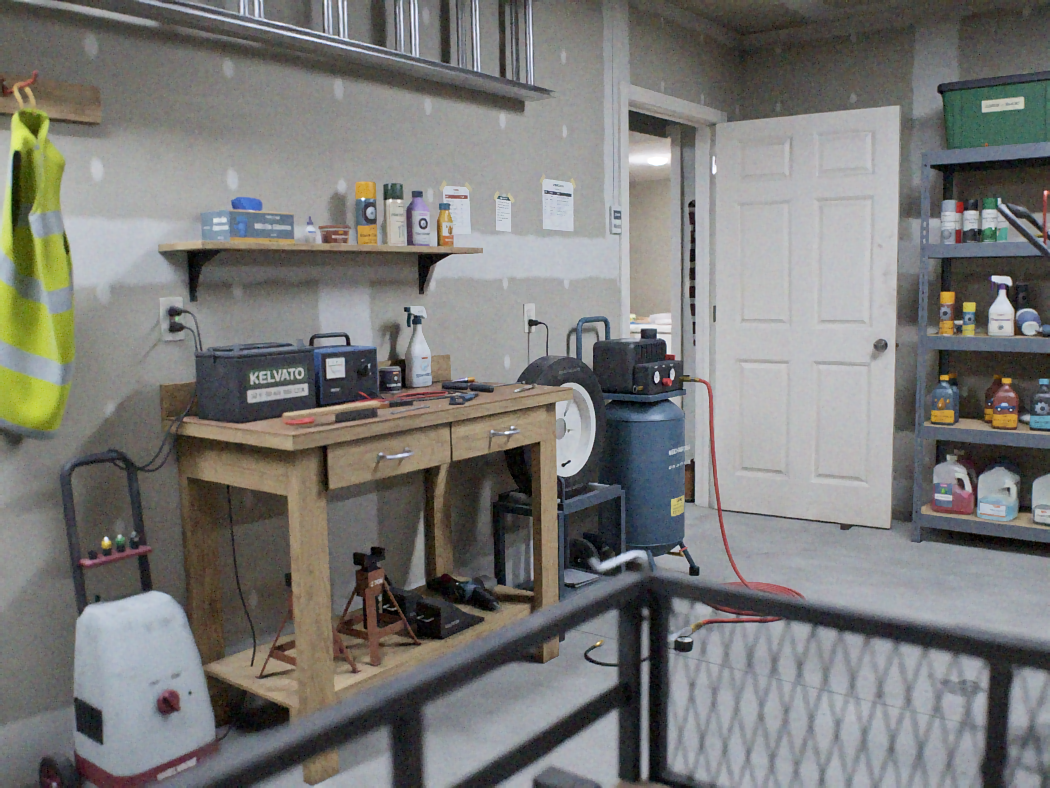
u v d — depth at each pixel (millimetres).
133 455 2496
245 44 2694
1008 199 4455
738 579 3981
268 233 2607
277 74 2788
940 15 4551
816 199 4721
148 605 2246
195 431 2459
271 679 2548
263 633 2861
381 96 3118
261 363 2456
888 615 1260
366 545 3178
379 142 3123
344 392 2767
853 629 1273
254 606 2830
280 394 2511
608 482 3892
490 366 3636
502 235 3648
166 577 2592
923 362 4371
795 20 4872
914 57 4646
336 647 2562
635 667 1462
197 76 2579
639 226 8706
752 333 4967
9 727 2268
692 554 4361
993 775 1177
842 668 3040
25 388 2154
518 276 3740
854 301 4671
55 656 2353
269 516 2857
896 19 4679
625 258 4318
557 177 3906
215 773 872
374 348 2844
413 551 3358
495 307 3639
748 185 4896
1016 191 4430
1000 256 4495
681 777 1476
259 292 2784
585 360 4139
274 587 2885
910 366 4813
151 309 2514
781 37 5047
